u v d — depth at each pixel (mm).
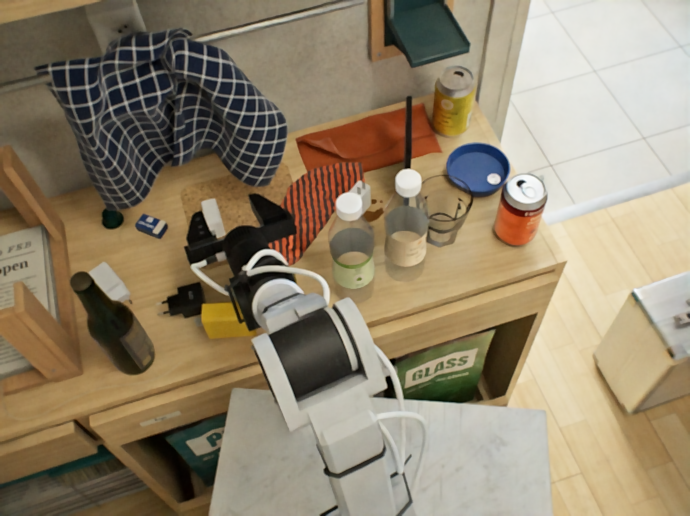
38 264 1091
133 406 1026
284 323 616
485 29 1229
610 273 1895
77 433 1022
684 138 2123
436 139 1235
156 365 1036
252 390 1000
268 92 1193
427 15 1105
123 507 1572
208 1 1018
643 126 2157
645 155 2098
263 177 1053
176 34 891
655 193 2024
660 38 2350
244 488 929
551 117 2196
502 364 1515
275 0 1051
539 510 895
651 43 2340
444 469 928
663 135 2134
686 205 1996
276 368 568
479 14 1197
